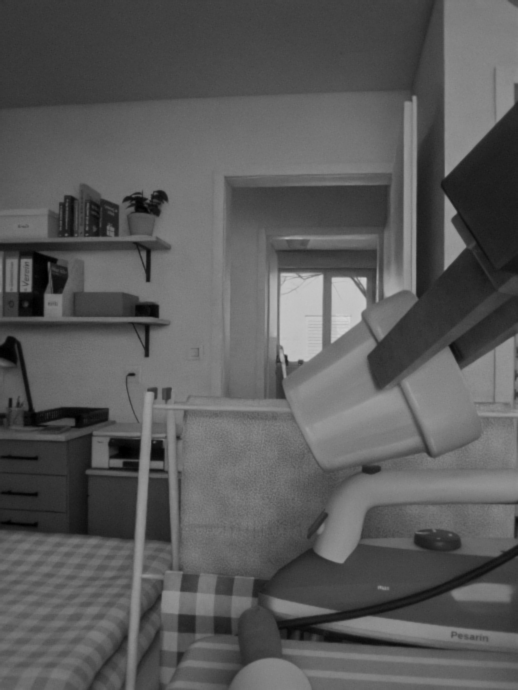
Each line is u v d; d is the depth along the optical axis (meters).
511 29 1.986
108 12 2.339
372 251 7.857
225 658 0.460
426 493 0.535
